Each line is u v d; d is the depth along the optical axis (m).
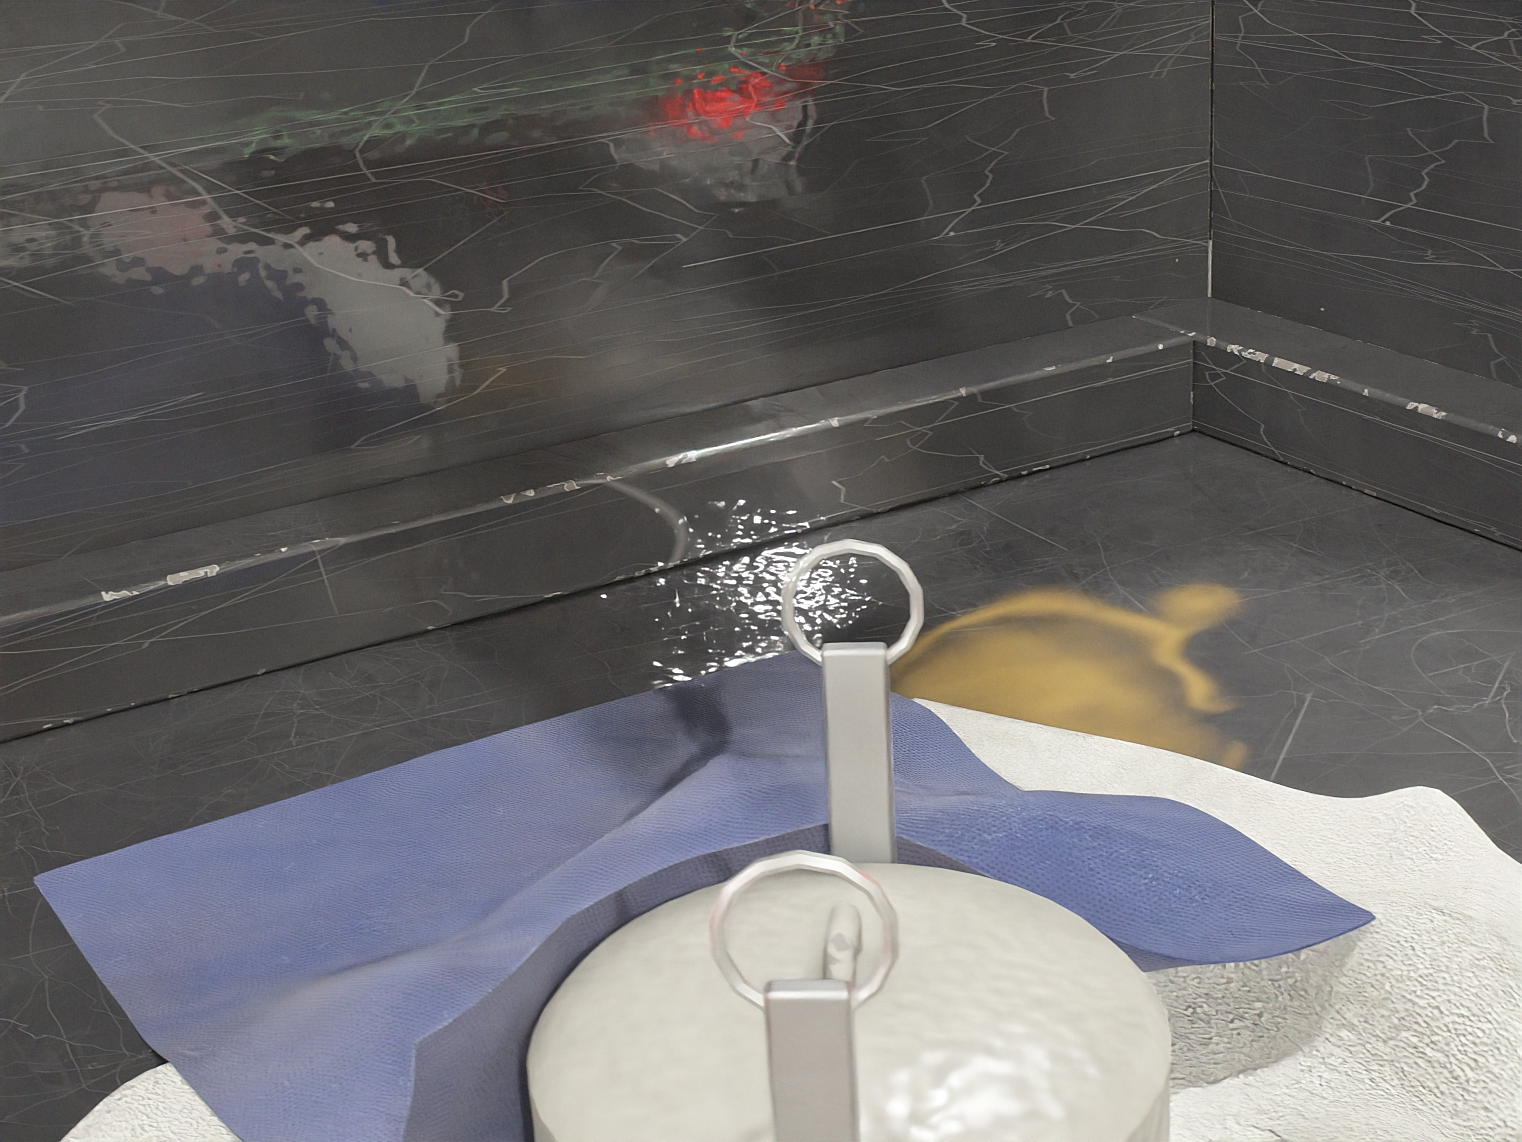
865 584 0.912
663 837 0.684
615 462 0.924
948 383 0.998
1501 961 0.575
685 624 0.885
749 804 0.687
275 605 0.856
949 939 0.518
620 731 0.796
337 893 0.695
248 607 0.851
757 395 0.996
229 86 0.841
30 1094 0.609
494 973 0.611
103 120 0.822
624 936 0.539
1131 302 1.085
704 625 0.883
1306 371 0.987
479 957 0.622
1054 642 0.848
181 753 0.803
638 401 0.967
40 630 0.814
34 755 0.809
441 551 0.885
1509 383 0.953
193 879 0.714
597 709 0.814
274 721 0.824
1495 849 0.655
